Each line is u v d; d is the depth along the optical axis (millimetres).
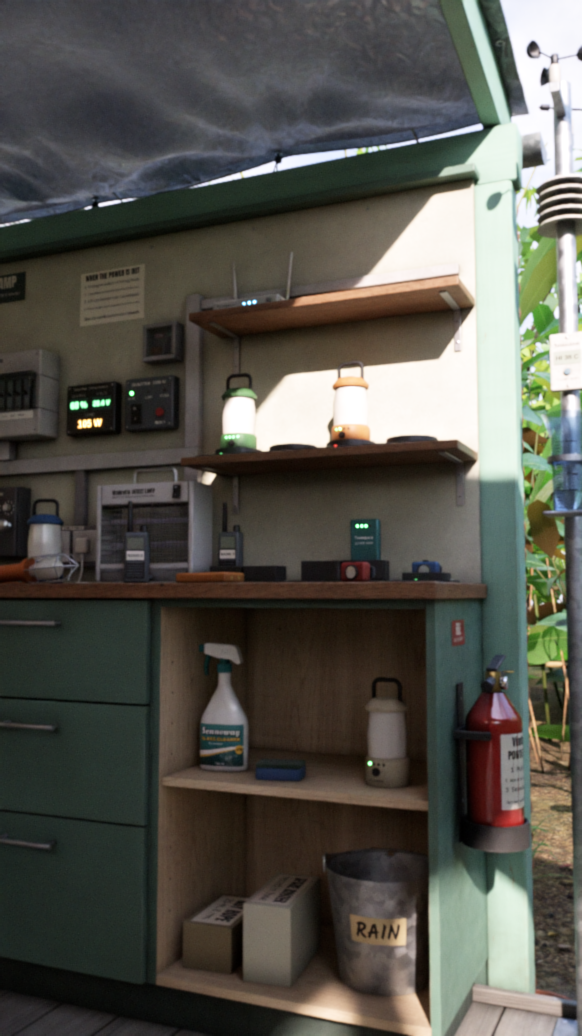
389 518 2171
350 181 2308
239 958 1907
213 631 2137
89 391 2508
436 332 2163
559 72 1886
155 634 1930
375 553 2053
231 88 2258
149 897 1884
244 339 2368
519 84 2232
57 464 2543
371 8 2022
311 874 2179
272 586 1793
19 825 2004
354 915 1783
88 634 1973
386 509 2176
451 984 1707
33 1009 1951
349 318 2221
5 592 2054
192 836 2015
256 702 2273
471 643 1965
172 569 2329
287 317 2213
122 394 2506
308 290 2287
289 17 2015
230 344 2384
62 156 2581
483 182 2169
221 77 2203
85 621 1979
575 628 1877
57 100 2350
